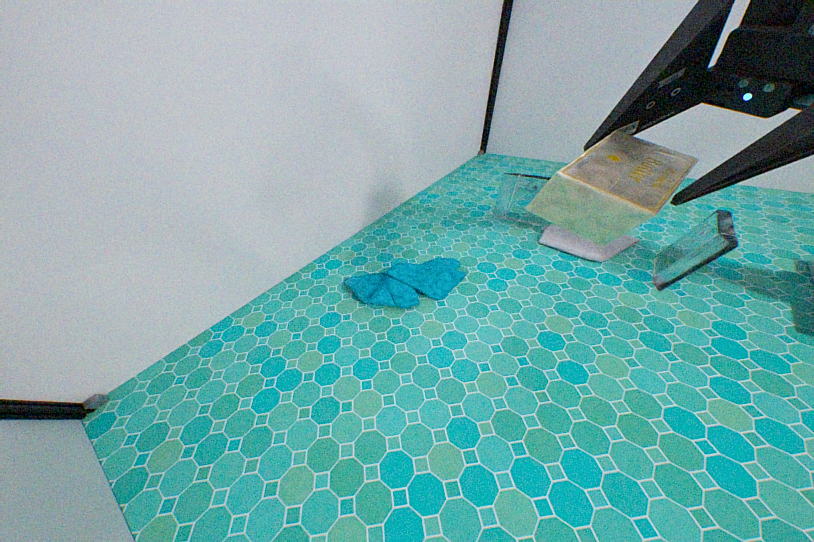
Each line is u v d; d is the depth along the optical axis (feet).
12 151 0.764
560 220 0.556
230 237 1.403
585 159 0.516
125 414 1.249
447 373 1.269
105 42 0.789
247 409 1.220
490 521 0.881
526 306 1.524
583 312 1.462
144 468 1.078
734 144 2.124
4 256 0.852
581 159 0.515
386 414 1.155
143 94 0.901
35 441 1.022
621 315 1.428
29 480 0.890
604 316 1.432
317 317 1.591
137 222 1.069
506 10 2.167
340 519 0.915
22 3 0.665
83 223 0.952
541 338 1.365
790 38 0.410
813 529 0.810
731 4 0.433
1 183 0.777
